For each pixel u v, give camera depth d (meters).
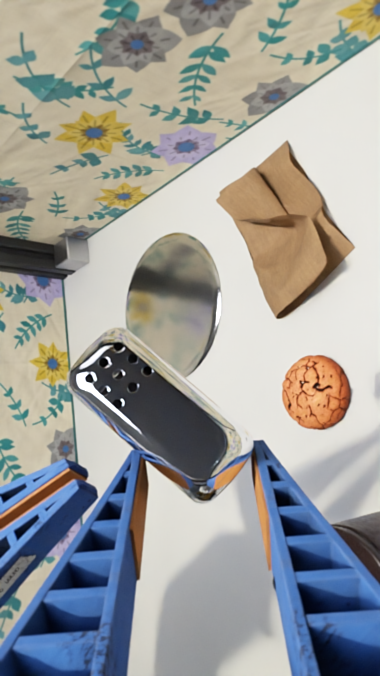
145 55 0.493
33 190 0.697
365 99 0.517
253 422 0.599
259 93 0.565
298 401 0.524
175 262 0.697
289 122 0.581
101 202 0.749
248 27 0.476
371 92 0.513
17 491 0.227
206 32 0.476
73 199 0.732
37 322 0.860
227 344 0.632
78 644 0.128
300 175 0.547
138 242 0.763
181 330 0.682
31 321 0.854
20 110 0.545
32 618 0.137
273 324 0.584
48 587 0.145
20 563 0.216
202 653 0.640
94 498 0.227
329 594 0.142
